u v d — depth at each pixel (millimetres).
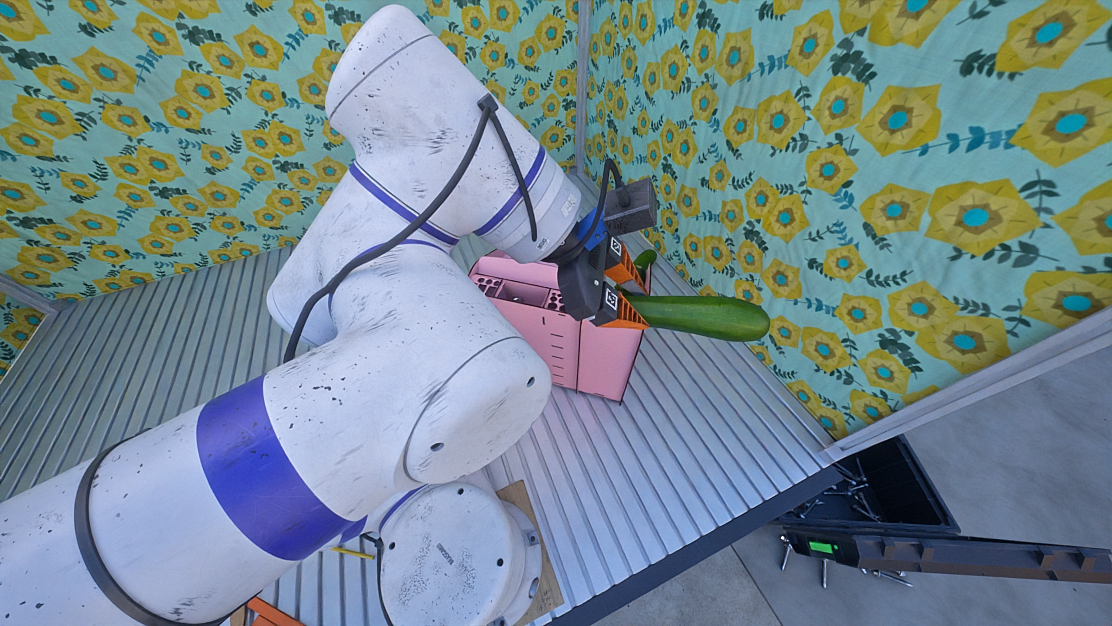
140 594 128
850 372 654
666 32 798
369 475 164
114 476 138
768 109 635
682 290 1017
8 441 816
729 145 739
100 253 1029
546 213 284
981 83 396
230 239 1140
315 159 1068
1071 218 369
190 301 1076
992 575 767
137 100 834
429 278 212
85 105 808
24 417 848
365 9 872
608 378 725
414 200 246
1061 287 390
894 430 585
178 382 892
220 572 140
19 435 819
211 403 164
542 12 1020
